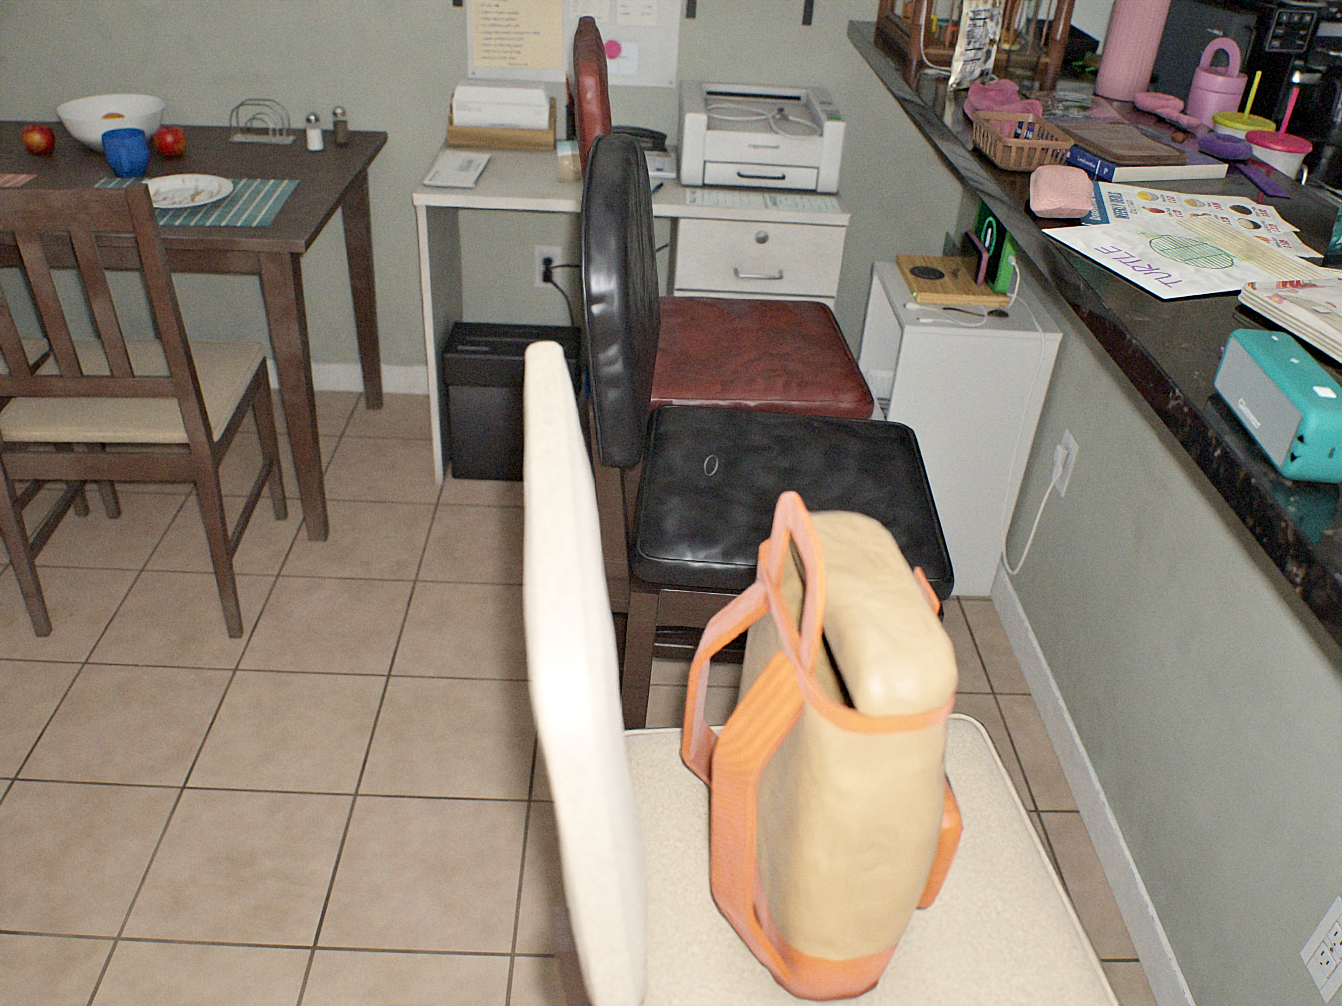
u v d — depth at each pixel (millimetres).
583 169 1408
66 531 2461
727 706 2116
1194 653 1589
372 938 1646
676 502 1336
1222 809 1491
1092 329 1166
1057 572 2112
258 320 2973
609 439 1171
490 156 2516
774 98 2601
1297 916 1306
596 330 1103
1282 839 1348
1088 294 1178
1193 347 1060
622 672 1866
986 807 963
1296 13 2220
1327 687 1277
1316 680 1298
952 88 1960
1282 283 1173
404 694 2092
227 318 2967
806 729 687
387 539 2509
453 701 2084
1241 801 1446
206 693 2060
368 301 2817
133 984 1551
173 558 2402
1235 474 878
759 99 2603
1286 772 1349
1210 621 1549
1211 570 1552
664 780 958
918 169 2770
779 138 2357
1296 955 1302
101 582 2316
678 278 2402
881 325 2424
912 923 855
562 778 510
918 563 1269
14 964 1560
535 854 1797
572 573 554
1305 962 1276
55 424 1983
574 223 2837
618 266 1084
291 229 2073
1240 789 1450
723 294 2425
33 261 1715
